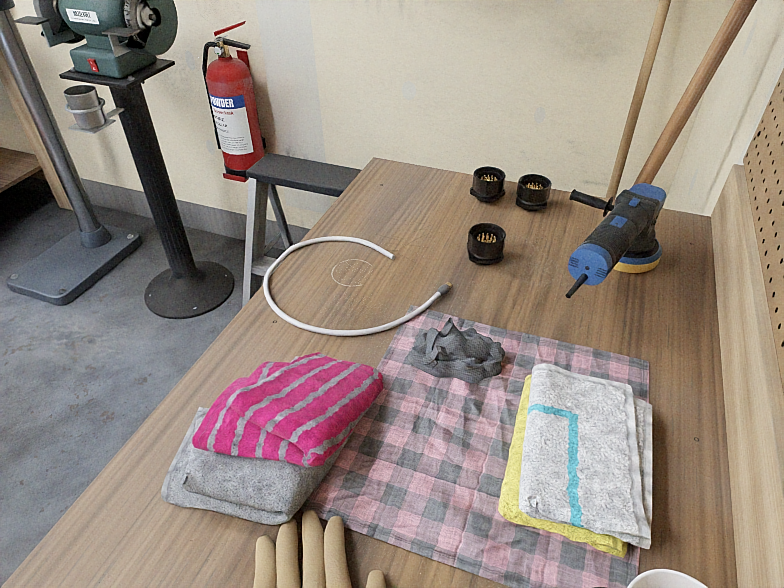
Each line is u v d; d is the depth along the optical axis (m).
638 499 0.542
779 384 0.561
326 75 1.811
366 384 0.654
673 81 1.461
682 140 1.542
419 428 0.642
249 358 0.729
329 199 2.127
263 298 0.818
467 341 0.693
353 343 0.748
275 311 0.789
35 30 2.137
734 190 0.857
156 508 0.574
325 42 1.742
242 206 2.321
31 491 1.555
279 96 1.924
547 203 1.005
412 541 0.544
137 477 0.601
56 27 1.577
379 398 0.675
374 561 0.532
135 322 2.063
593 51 1.485
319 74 1.818
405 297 0.817
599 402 0.628
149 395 1.806
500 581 0.515
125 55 1.546
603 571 0.521
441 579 0.519
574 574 0.519
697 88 0.977
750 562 0.497
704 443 0.627
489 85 1.641
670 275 0.850
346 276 0.854
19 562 1.409
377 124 1.854
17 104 2.317
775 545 0.460
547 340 0.746
